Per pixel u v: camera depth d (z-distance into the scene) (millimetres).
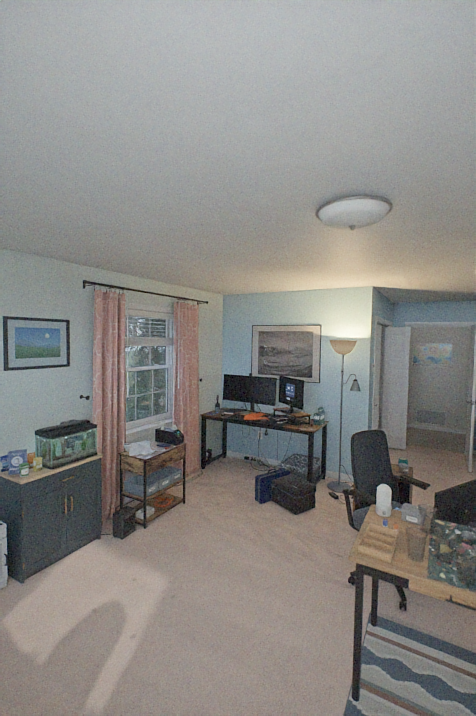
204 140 1171
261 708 1698
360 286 4271
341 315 4432
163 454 3453
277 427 4214
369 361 4284
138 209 1812
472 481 2976
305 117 1042
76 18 729
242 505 3766
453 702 1735
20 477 2535
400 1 682
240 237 2284
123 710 1680
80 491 2894
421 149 1207
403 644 2063
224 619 2233
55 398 3059
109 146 1217
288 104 986
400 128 1089
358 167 1338
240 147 1211
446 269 3195
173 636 2100
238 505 3765
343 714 1671
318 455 4647
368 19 721
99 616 2242
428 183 1465
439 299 5460
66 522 2791
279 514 3584
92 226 2102
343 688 1802
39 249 2680
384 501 2062
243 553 2923
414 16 713
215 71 868
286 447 4872
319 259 2874
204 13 714
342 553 2944
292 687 1803
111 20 732
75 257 2933
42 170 1401
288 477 3890
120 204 1747
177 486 4224
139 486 3323
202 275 3684
